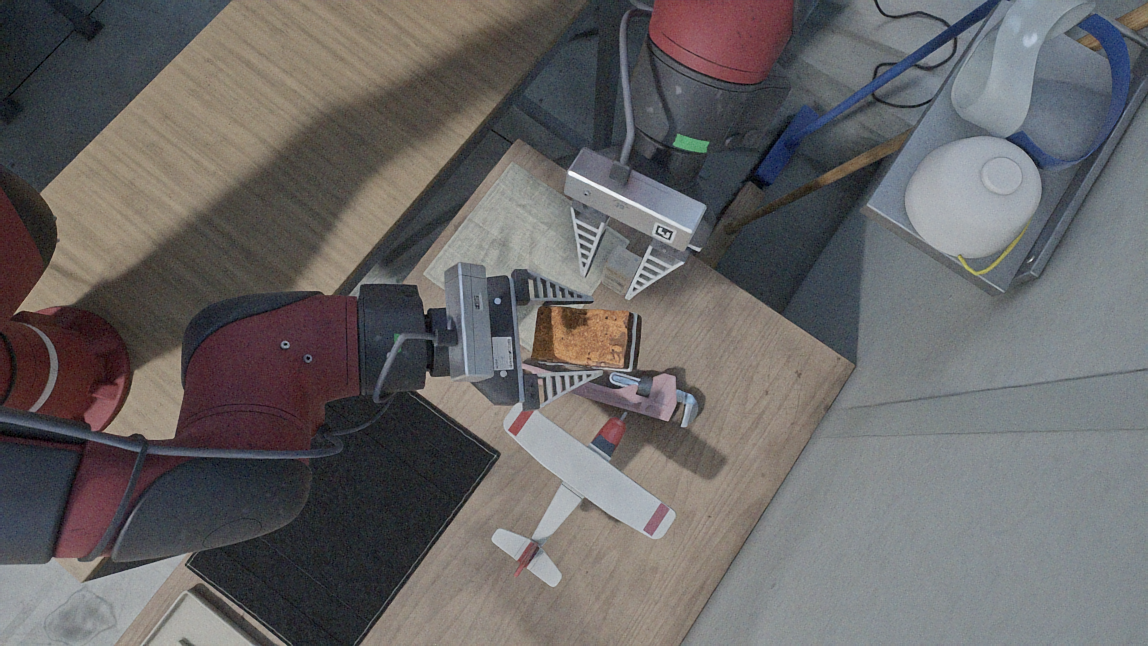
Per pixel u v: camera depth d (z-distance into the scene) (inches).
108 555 14.28
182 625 33.28
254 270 36.39
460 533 34.38
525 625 33.49
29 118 76.46
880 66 78.33
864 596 20.73
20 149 75.67
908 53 78.87
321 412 19.85
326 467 34.87
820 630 21.84
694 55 14.68
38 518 12.72
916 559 19.45
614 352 22.28
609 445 30.96
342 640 33.14
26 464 12.64
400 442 35.16
